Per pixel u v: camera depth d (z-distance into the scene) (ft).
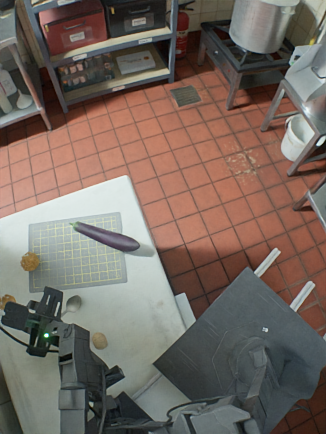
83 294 2.634
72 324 1.606
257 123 6.932
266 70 6.319
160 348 2.483
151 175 6.278
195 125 6.820
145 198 6.075
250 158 6.534
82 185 6.149
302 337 2.455
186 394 2.259
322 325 5.196
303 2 5.540
